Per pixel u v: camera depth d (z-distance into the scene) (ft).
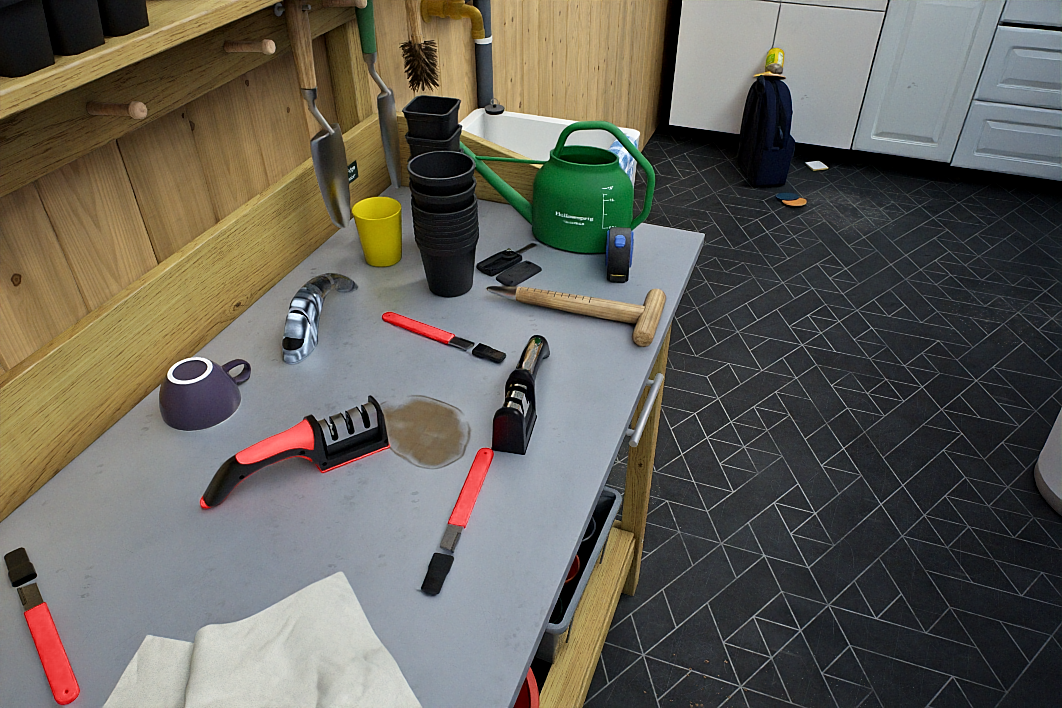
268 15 3.519
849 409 7.901
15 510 2.840
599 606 5.247
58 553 2.691
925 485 7.103
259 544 2.722
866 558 6.474
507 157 4.499
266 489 2.919
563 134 4.016
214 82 3.300
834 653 5.805
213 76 3.287
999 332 8.919
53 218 2.987
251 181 3.994
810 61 11.489
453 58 5.800
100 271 3.244
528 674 4.443
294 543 2.725
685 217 11.031
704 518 6.802
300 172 3.997
